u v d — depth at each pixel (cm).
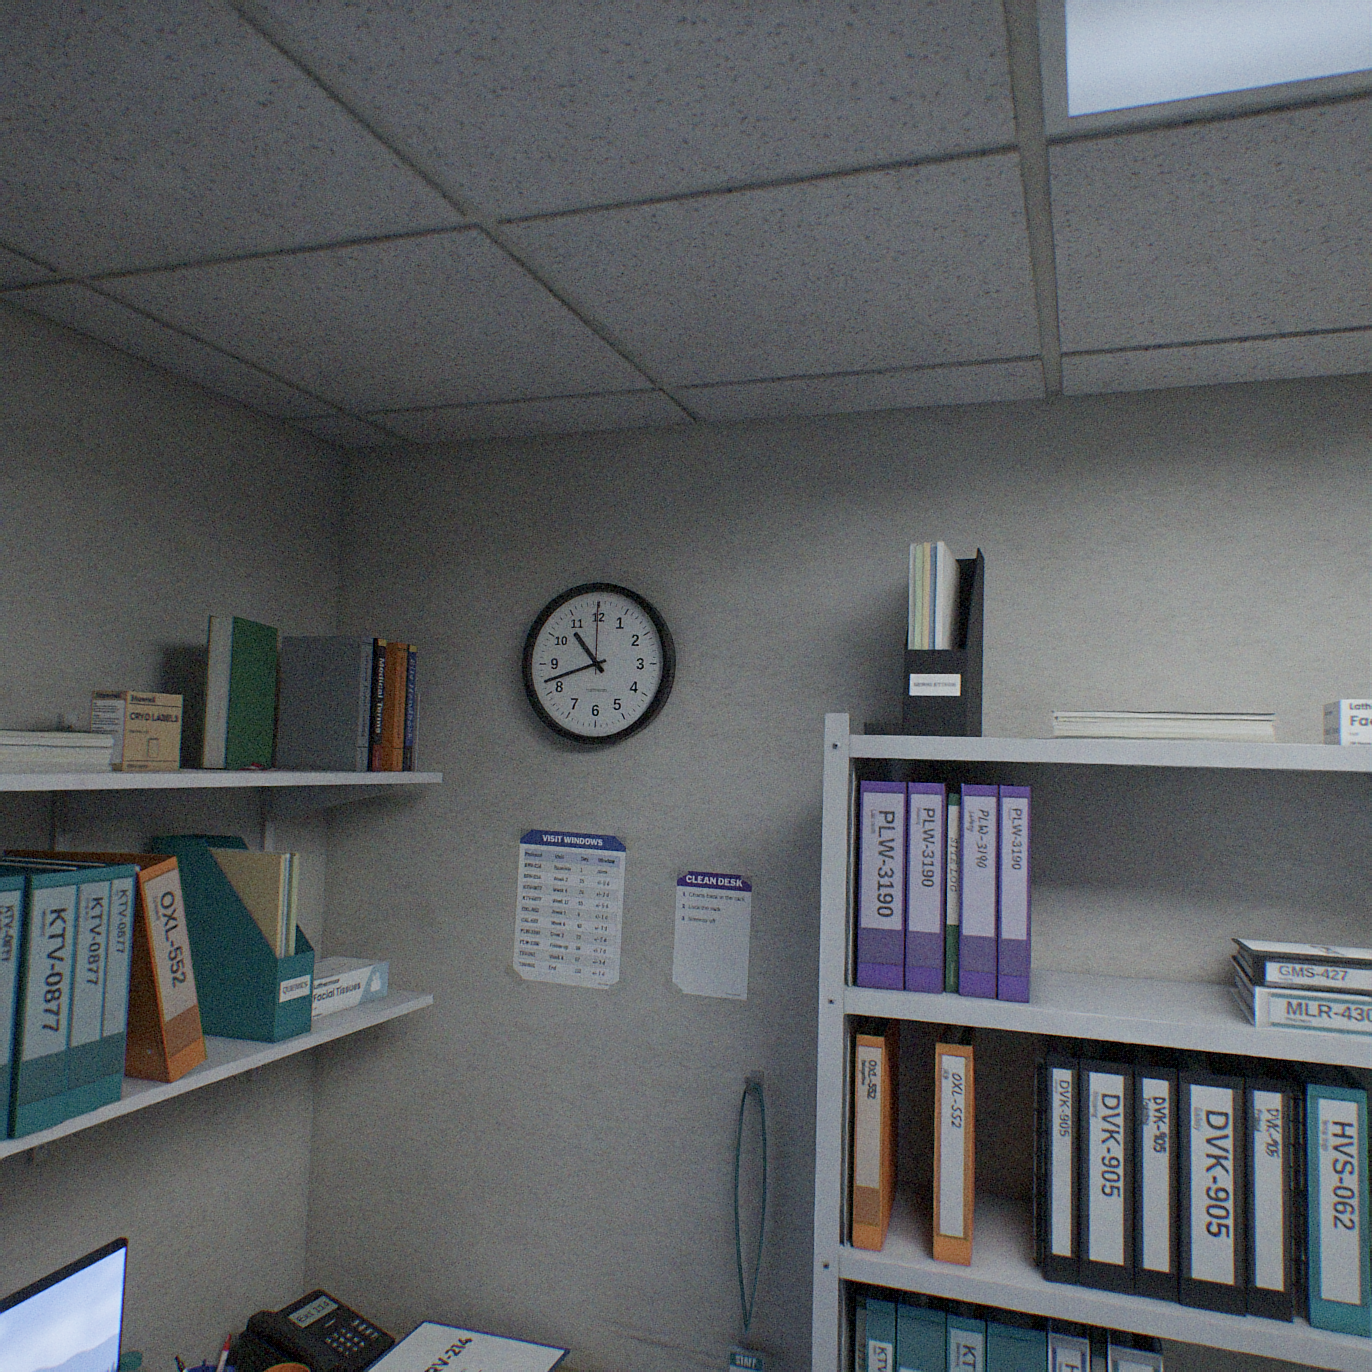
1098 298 149.6
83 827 169.7
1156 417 185.2
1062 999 160.3
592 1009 210.3
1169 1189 149.8
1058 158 115.8
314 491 227.1
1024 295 149.3
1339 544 175.4
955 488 194.9
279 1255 219.5
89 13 97.7
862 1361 164.4
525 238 136.9
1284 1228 145.4
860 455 200.7
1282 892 174.8
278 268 147.6
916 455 197.5
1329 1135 144.4
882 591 197.8
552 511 219.7
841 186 122.5
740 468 207.8
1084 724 159.6
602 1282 206.2
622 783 211.3
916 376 181.0
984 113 108.3
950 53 99.4
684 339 168.1
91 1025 140.5
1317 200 123.1
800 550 203.1
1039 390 186.1
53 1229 171.8
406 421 213.9
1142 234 131.7
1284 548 177.8
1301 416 178.3
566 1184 209.7
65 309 164.3
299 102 109.8
